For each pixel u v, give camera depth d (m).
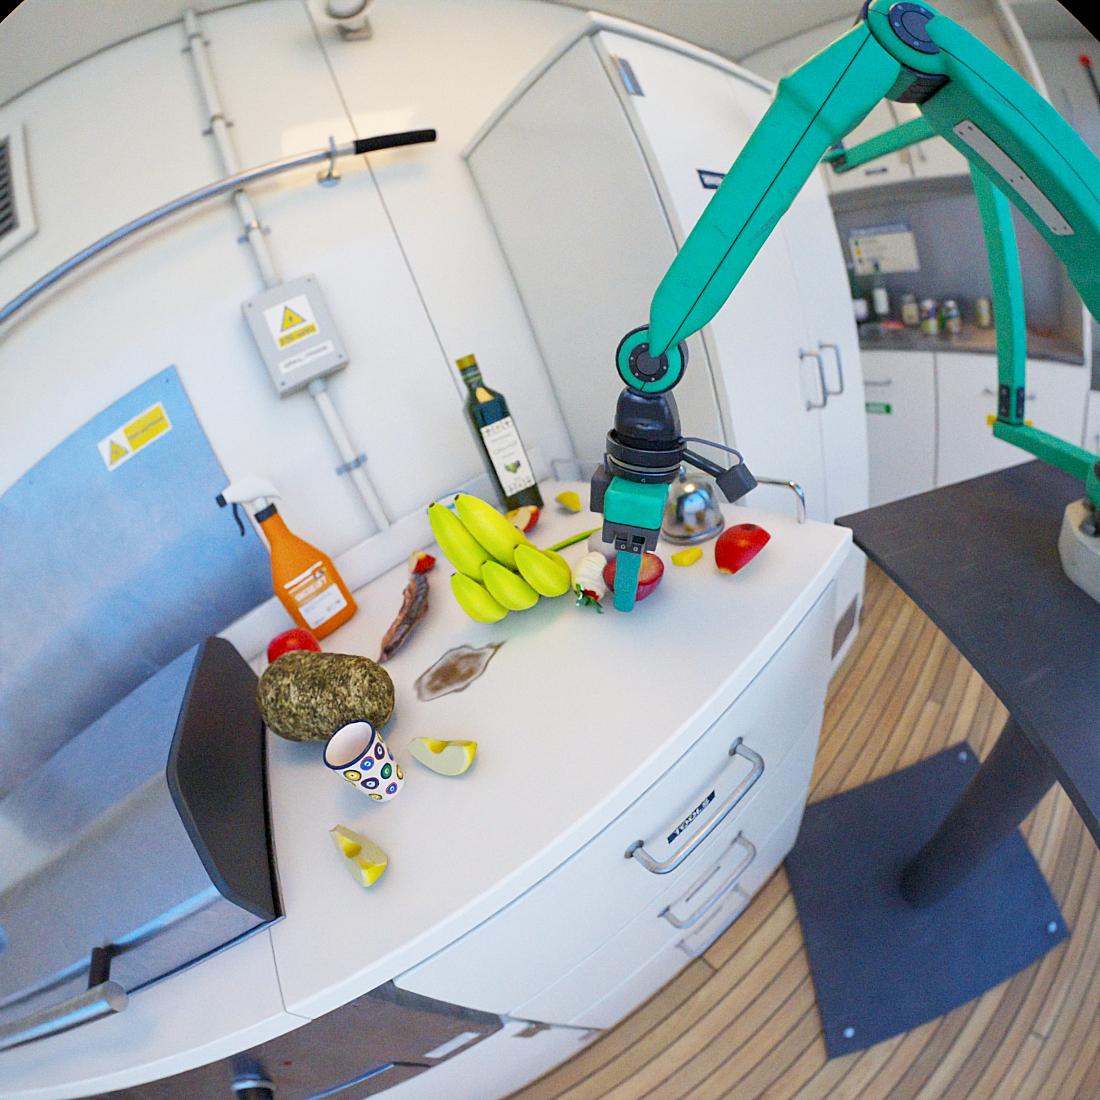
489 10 0.464
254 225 0.450
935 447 1.084
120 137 0.257
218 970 0.190
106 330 0.393
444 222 0.641
